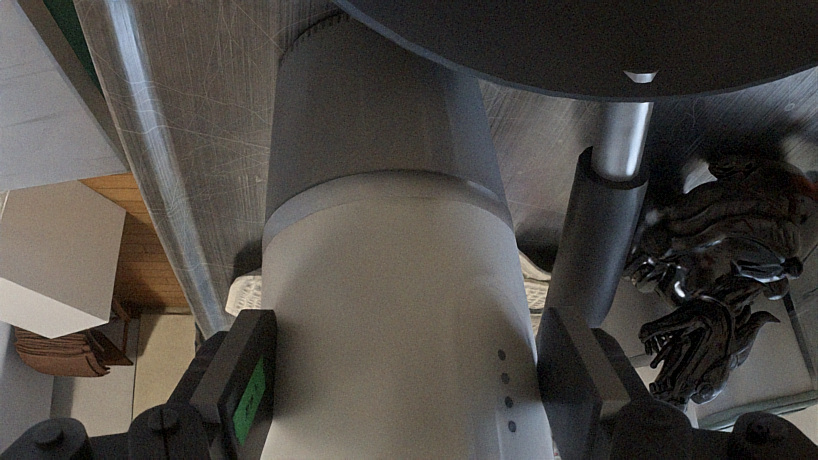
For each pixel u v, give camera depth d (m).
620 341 0.332
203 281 0.313
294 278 0.122
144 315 2.443
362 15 0.107
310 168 0.133
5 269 1.235
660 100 0.137
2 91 0.185
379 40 0.148
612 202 0.162
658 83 0.137
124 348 2.305
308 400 0.107
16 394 1.773
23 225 1.320
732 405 0.344
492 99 0.199
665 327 0.222
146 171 0.207
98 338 1.907
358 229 0.120
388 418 0.100
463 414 0.102
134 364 2.344
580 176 0.166
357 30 0.151
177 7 0.147
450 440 0.099
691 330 0.217
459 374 0.105
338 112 0.137
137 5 0.144
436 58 0.120
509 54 0.130
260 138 0.207
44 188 1.416
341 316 0.112
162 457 0.070
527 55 0.131
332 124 0.136
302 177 0.133
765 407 0.339
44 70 0.180
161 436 0.074
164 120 0.191
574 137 0.223
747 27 0.131
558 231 0.299
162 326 2.438
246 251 0.288
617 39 0.137
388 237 0.118
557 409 0.105
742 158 0.237
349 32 0.151
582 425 0.089
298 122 0.144
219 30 0.158
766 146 0.236
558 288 0.202
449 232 0.122
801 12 0.124
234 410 0.088
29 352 1.724
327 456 0.100
